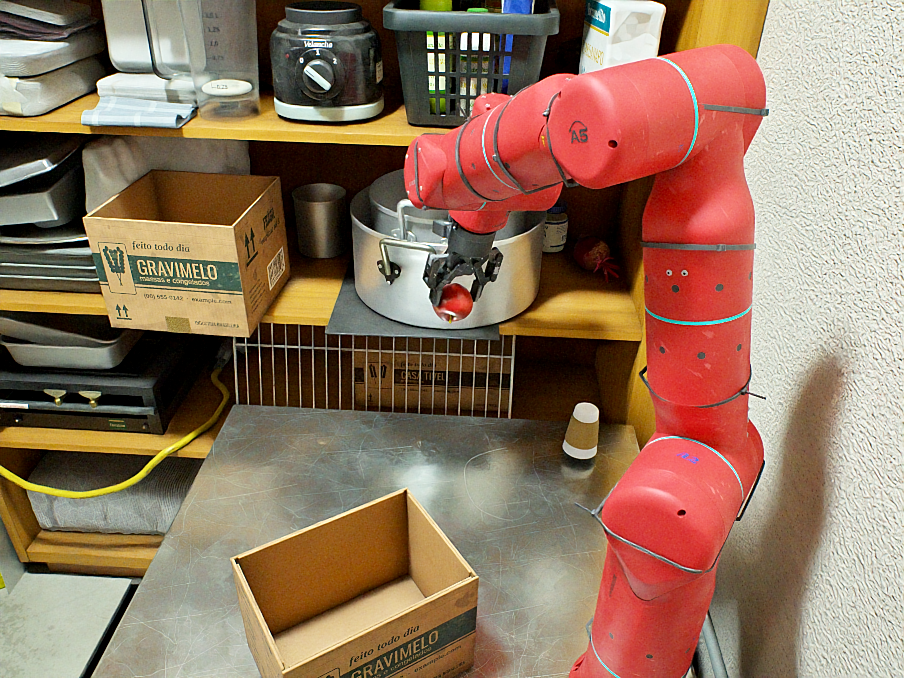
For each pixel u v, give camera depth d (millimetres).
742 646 1111
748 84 641
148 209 1528
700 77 623
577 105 619
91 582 1969
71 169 1503
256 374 1969
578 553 1187
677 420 769
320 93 1272
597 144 612
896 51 767
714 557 706
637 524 730
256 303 1432
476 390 1820
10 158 1475
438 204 973
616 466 1370
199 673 991
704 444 767
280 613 1025
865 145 821
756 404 1103
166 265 1342
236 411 1487
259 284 1440
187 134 1293
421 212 1675
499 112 783
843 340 849
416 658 924
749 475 782
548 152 685
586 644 1044
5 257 1502
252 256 1391
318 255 1710
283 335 2053
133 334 1762
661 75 613
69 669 1750
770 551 1025
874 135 802
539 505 1278
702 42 1163
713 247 655
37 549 1921
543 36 1210
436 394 1831
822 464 885
